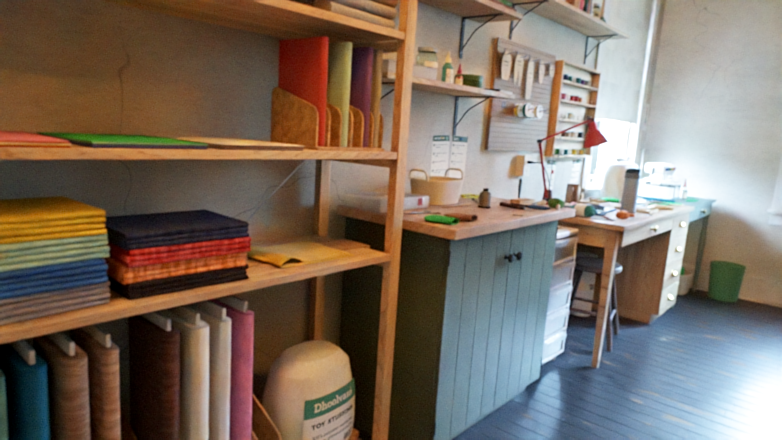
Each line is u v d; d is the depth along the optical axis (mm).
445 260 1725
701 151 4351
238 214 1688
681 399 2484
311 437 1582
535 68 2916
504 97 2351
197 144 1132
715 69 4238
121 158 1012
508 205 2212
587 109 3569
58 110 1271
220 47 1553
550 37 3038
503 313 2063
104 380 1100
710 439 2159
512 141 2856
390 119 2146
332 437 1644
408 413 1887
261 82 1674
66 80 1274
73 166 1315
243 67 1619
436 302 1762
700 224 4402
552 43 3067
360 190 2083
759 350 3158
